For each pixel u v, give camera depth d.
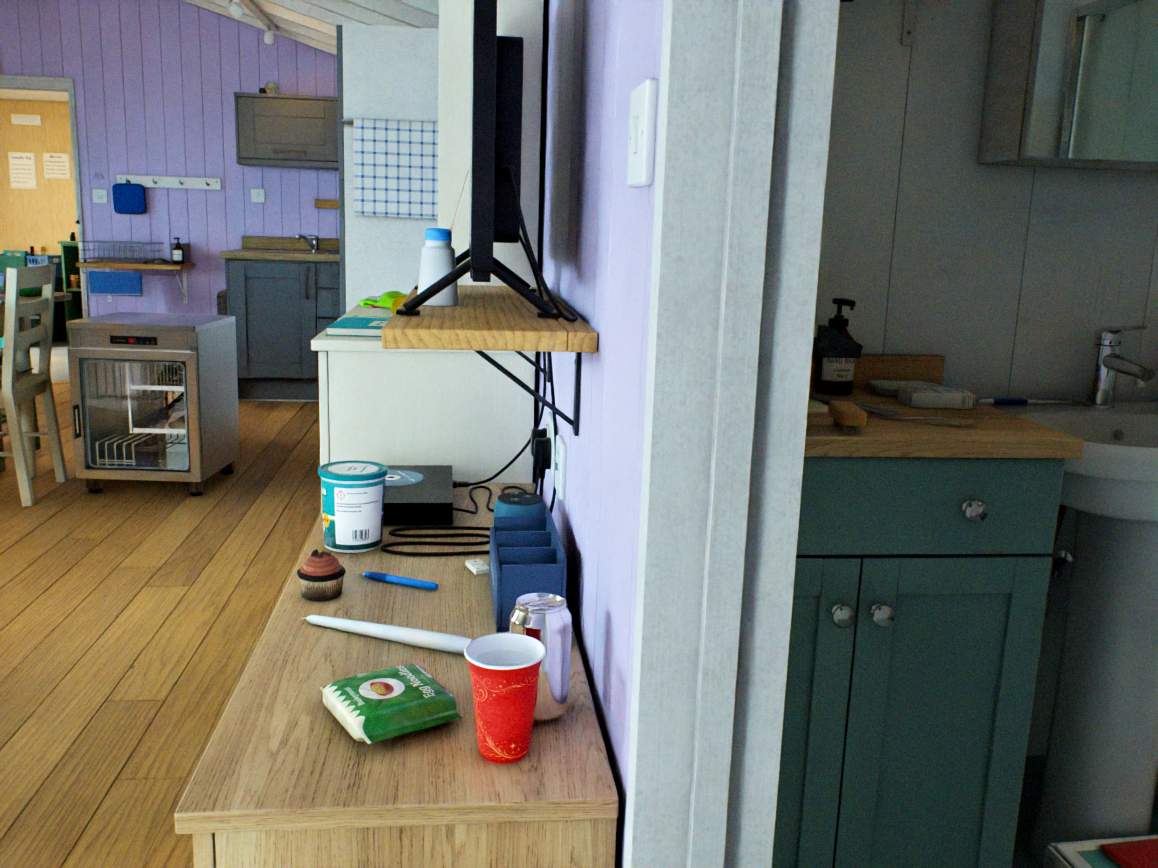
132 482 4.196
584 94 1.338
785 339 0.768
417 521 1.725
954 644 1.473
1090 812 1.733
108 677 2.441
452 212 1.983
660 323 0.755
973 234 1.788
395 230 3.517
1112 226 1.814
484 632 1.295
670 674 0.814
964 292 1.808
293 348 6.022
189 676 2.461
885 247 1.775
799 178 0.745
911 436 1.381
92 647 2.605
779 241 0.752
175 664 2.523
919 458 1.399
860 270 1.779
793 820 1.502
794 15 0.721
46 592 2.966
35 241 8.630
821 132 0.740
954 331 1.821
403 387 2.041
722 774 0.824
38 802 1.920
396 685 1.066
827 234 1.759
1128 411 1.766
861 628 1.442
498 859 0.940
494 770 0.970
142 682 2.420
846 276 1.778
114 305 6.422
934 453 1.377
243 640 2.679
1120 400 1.884
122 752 2.107
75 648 2.595
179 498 3.984
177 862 1.757
